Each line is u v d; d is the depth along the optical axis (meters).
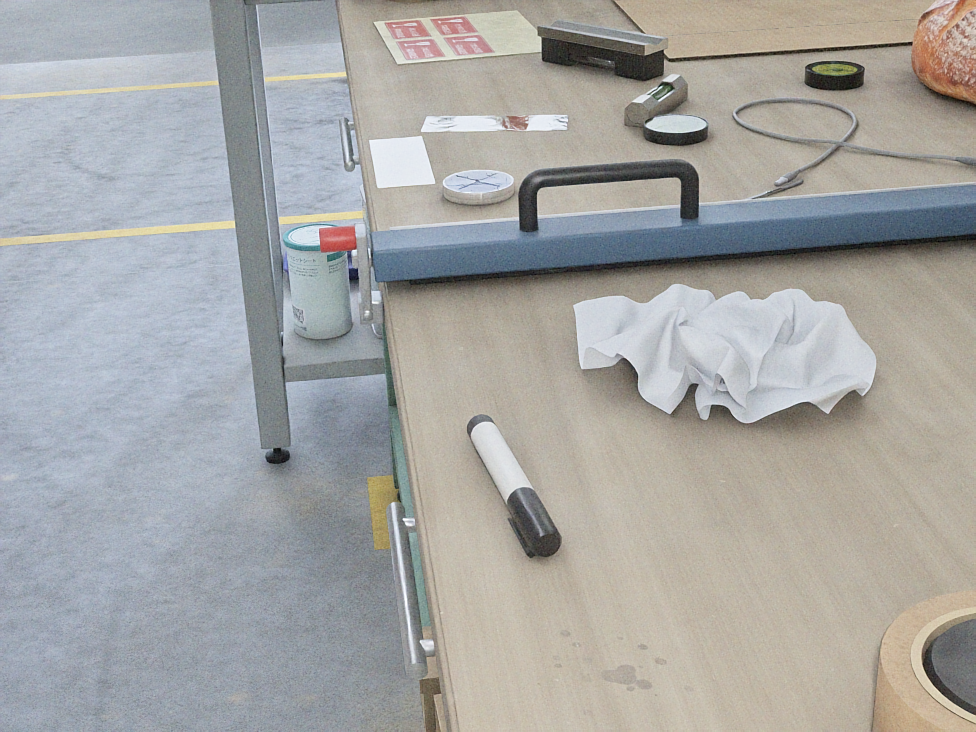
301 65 4.888
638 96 1.525
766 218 1.096
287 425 2.469
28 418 2.684
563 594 0.736
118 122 4.368
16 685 1.986
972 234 1.123
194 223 3.570
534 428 0.891
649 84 1.564
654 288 1.076
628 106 1.426
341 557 2.236
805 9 1.826
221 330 3.001
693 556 0.762
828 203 1.120
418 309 1.057
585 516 0.800
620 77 1.593
